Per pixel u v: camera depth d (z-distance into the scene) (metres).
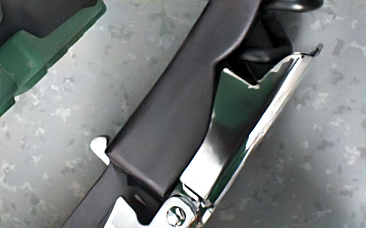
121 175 0.100
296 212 0.101
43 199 0.115
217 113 0.091
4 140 0.117
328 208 0.099
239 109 0.090
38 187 0.115
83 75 0.112
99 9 0.076
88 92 0.112
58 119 0.114
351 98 0.098
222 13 0.090
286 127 0.101
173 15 0.107
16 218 0.117
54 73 0.114
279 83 0.088
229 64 0.097
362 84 0.097
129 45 0.109
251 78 0.097
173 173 0.092
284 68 0.088
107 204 0.100
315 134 0.100
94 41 0.111
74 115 0.113
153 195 0.097
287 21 0.101
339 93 0.098
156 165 0.093
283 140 0.101
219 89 0.091
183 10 0.106
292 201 0.101
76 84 0.112
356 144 0.098
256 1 0.089
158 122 0.093
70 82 0.113
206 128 0.091
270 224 0.102
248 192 0.103
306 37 0.100
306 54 0.096
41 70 0.051
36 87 0.115
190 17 0.106
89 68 0.111
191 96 0.092
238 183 0.104
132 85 0.109
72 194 0.113
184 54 0.092
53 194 0.114
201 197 0.092
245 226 0.103
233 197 0.104
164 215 0.092
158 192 0.093
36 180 0.115
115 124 0.110
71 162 0.113
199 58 0.091
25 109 0.116
